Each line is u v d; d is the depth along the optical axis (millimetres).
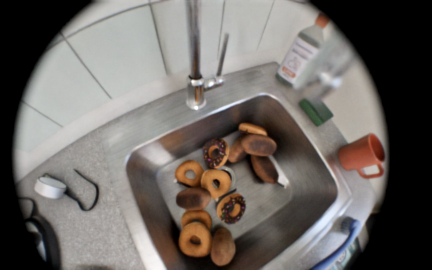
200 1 115
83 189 244
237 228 374
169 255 240
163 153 360
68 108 203
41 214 217
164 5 143
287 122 333
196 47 174
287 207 366
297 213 303
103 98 235
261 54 341
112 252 205
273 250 229
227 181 380
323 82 54
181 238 301
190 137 358
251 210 392
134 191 255
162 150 343
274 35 277
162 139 300
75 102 203
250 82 346
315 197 306
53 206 226
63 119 213
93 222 222
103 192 244
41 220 200
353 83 425
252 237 322
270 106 362
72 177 252
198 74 226
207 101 318
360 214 222
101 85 212
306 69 59
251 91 334
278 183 405
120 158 267
